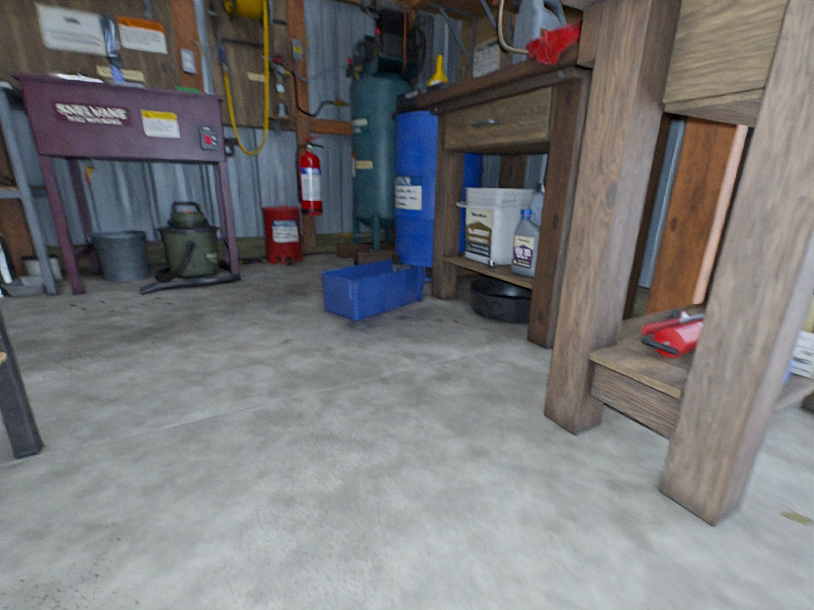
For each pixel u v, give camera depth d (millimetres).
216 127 1856
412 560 557
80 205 2050
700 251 1187
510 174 1815
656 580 535
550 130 1157
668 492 675
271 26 2347
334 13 2539
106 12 1997
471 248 1682
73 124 1616
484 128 1376
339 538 589
